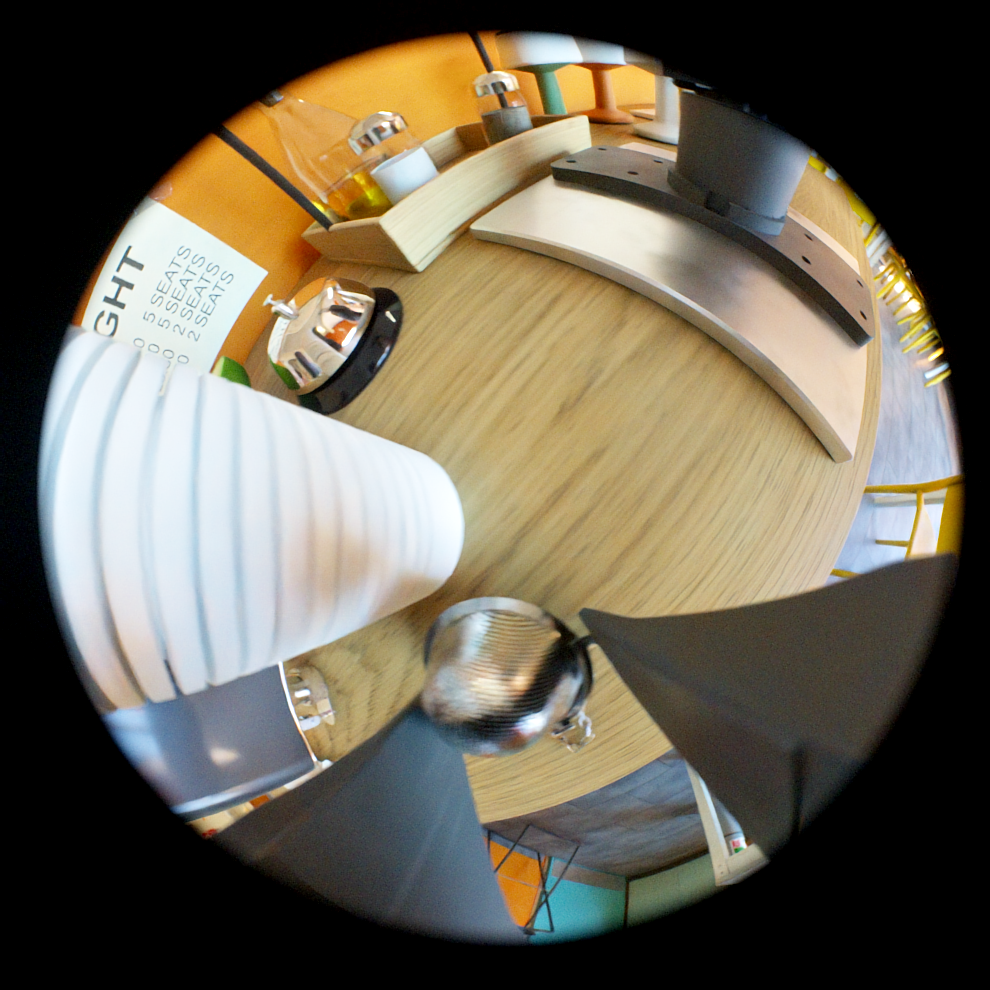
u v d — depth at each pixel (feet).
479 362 0.317
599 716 0.235
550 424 0.286
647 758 0.204
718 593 0.217
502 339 0.312
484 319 0.322
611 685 0.238
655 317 0.259
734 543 0.217
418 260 0.346
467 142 0.368
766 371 0.196
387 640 0.320
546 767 0.240
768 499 0.207
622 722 0.226
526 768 0.247
